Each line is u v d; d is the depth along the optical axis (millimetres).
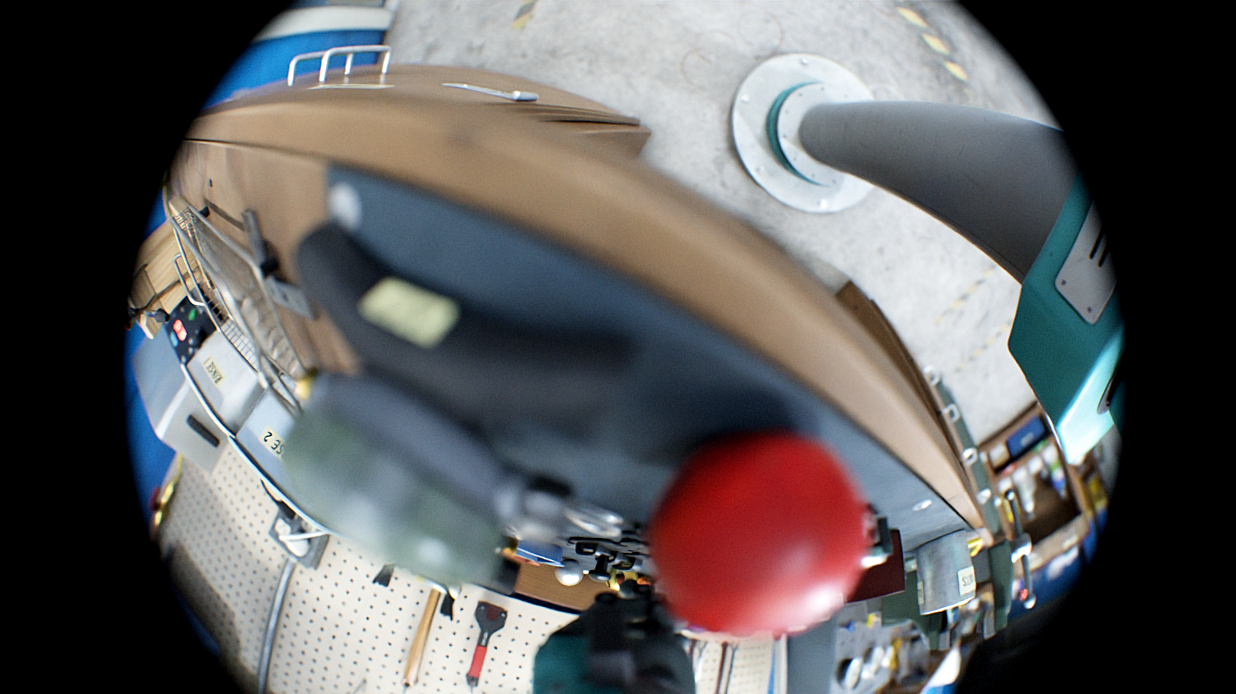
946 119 96
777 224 782
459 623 340
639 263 60
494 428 119
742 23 352
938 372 955
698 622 52
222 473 185
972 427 1119
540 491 76
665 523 68
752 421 84
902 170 201
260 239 58
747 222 805
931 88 246
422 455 54
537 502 74
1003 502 820
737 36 388
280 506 219
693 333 66
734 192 746
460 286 67
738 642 472
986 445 1122
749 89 479
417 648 255
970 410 1034
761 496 55
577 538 246
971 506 124
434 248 59
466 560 54
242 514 189
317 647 162
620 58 499
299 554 216
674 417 89
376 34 286
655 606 135
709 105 569
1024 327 67
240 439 115
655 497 138
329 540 295
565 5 365
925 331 848
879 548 107
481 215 54
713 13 347
